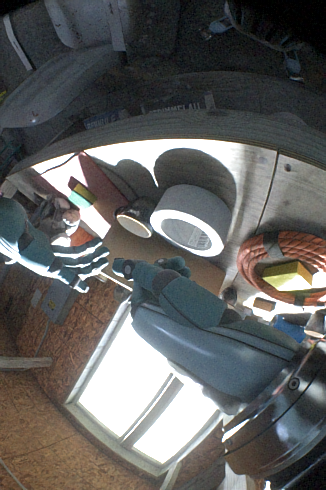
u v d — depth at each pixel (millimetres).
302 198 99
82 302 1407
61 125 1373
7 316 1861
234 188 151
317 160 66
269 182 115
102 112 586
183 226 267
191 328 63
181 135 133
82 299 1420
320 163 63
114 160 211
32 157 447
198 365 52
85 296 1419
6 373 1043
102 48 258
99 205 401
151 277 92
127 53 269
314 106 135
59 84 263
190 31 228
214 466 392
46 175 368
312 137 71
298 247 129
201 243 245
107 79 721
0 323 1723
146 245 361
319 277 158
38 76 293
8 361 873
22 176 474
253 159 106
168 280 83
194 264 365
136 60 523
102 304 1316
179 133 140
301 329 353
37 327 1523
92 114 667
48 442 595
